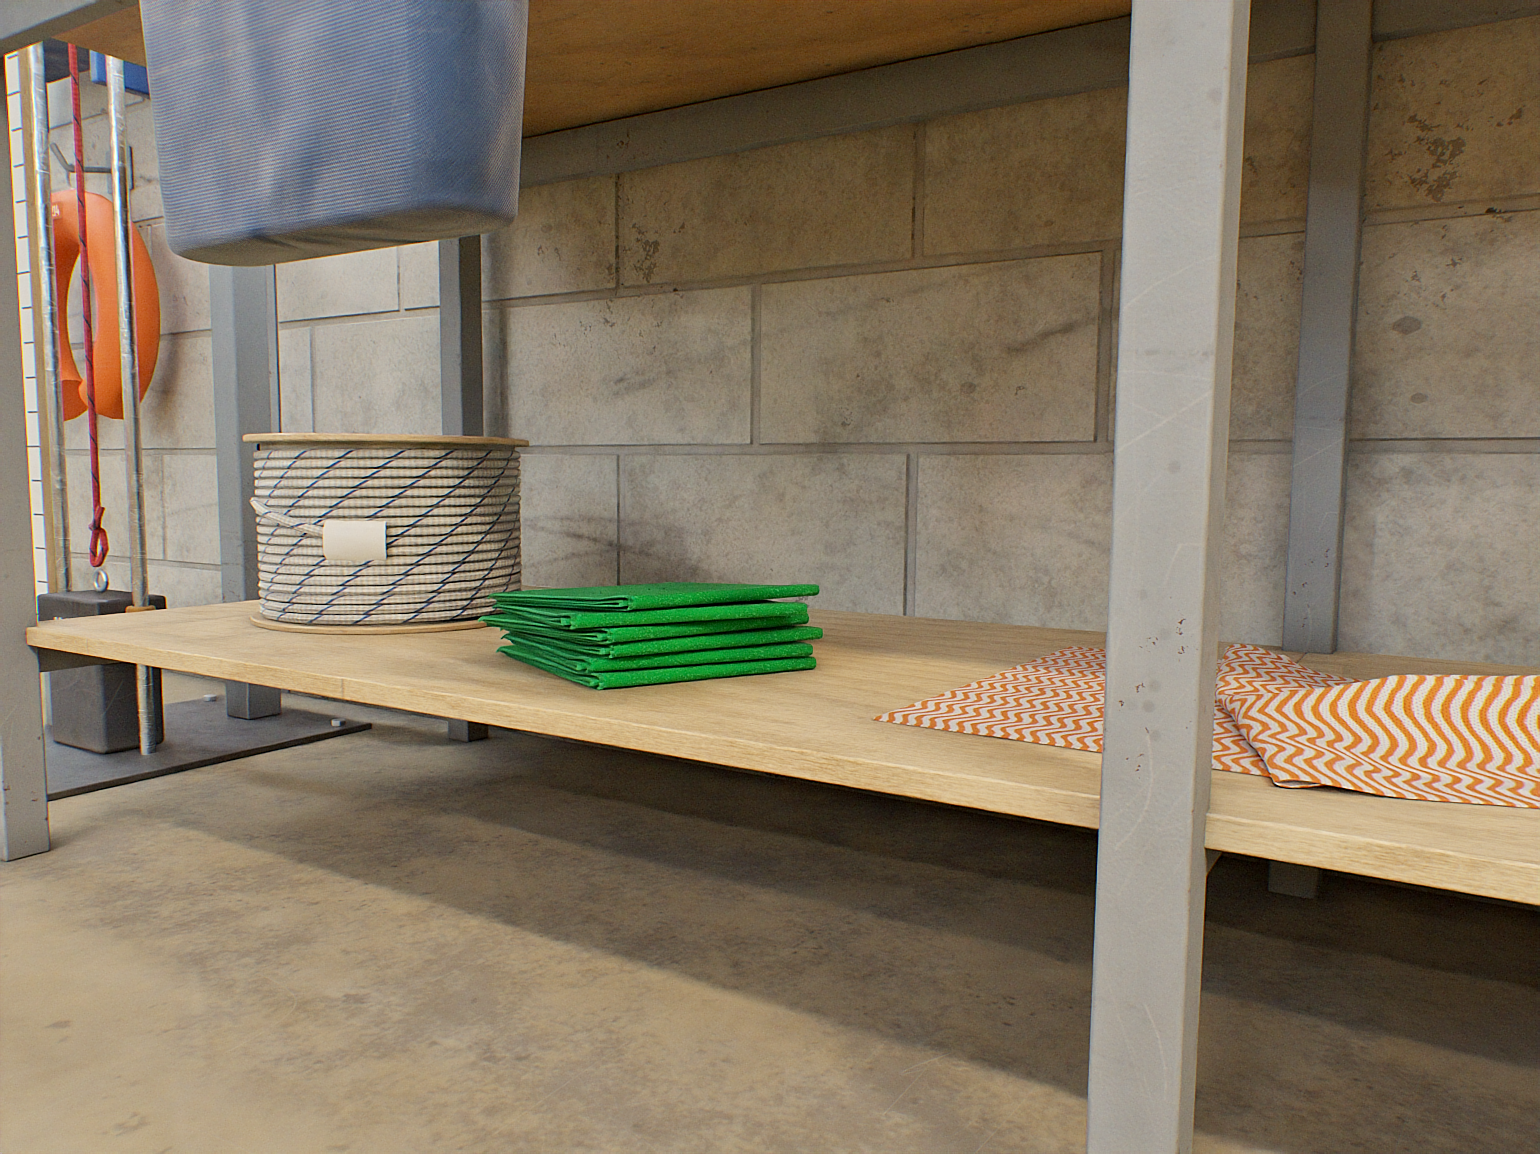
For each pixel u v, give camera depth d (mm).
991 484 1307
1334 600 1054
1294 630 1073
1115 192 1207
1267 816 548
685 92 1360
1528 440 1035
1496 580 1054
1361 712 684
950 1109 721
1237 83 507
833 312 1397
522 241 1657
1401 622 1098
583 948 960
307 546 1137
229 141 666
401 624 1148
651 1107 720
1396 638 1101
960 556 1334
